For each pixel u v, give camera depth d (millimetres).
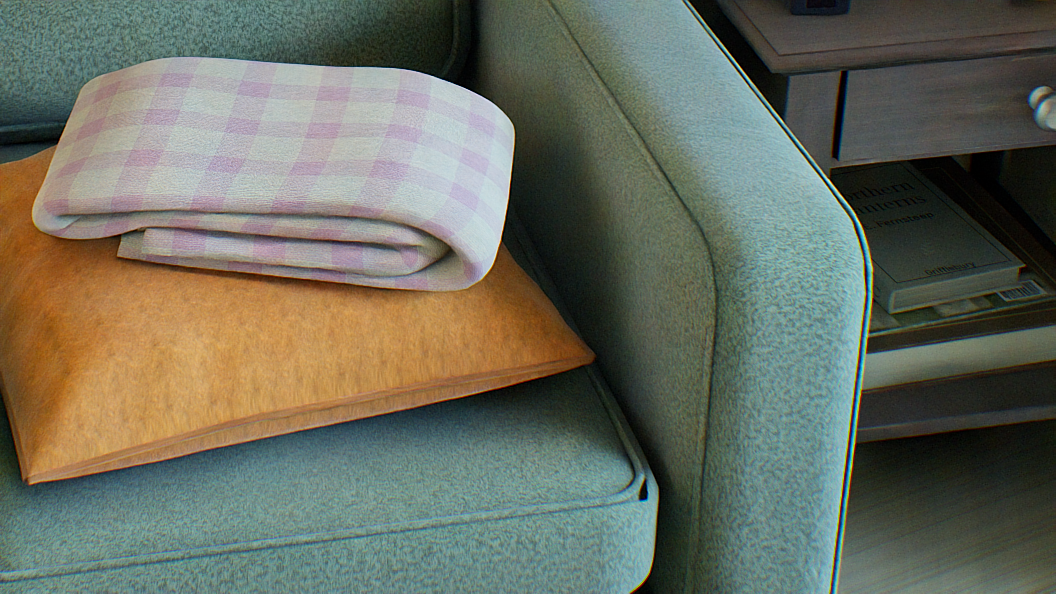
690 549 1609
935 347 2106
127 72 1738
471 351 1580
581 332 1765
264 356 1544
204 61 1738
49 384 1520
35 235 1644
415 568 1536
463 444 1593
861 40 1853
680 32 1777
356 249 1561
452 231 1546
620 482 1575
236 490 1541
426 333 1570
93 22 1896
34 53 1899
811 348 1535
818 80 1870
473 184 1599
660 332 1592
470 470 1570
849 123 1889
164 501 1531
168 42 1913
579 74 1765
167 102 1672
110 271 1588
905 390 2112
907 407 2089
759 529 1594
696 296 1535
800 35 1862
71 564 1499
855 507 2207
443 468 1571
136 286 1572
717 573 1609
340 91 1694
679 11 1815
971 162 2466
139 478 1548
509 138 1697
